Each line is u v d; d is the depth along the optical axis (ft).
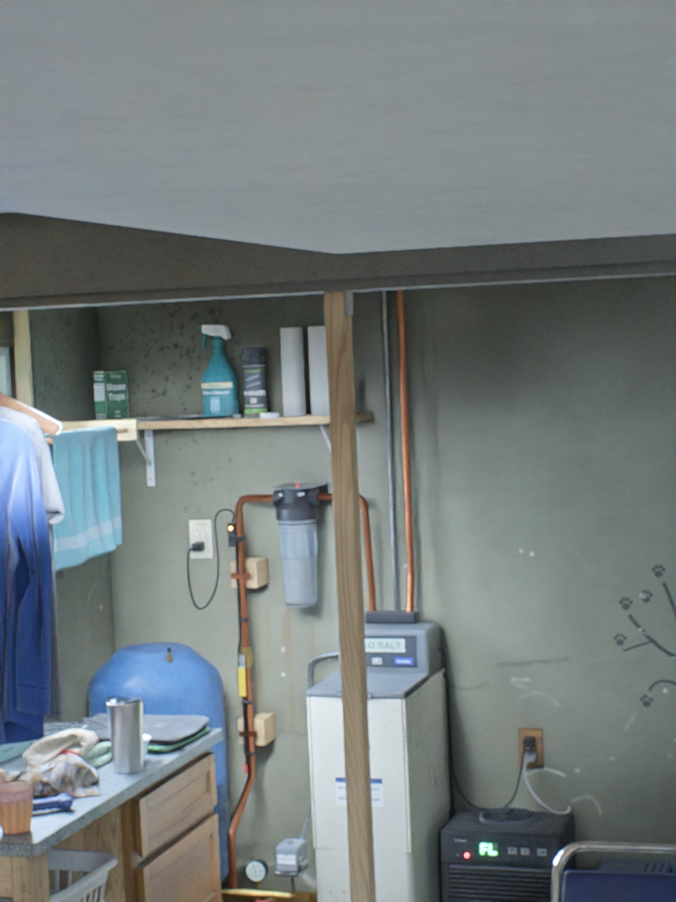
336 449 10.210
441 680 15.857
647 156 2.626
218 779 15.902
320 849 14.984
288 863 15.445
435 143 2.338
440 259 9.871
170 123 2.020
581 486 15.549
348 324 10.186
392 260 9.958
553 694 15.766
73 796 12.682
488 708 15.962
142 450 16.621
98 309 16.866
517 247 9.732
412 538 15.876
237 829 16.818
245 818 16.784
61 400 16.101
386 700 14.702
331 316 10.159
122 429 14.761
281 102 1.888
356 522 10.251
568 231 4.393
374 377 16.064
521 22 1.473
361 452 16.156
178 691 15.565
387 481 16.099
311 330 15.673
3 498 11.997
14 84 1.686
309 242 4.389
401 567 16.118
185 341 16.613
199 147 2.268
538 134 2.285
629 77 1.813
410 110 1.998
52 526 13.605
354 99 1.890
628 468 15.409
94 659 16.646
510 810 15.656
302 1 1.345
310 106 1.929
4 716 12.199
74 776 12.869
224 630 16.708
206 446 16.625
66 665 16.077
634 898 11.526
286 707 16.570
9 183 2.618
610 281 15.337
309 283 10.162
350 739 10.315
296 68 1.664
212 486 16.637
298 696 16.524
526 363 15.620
